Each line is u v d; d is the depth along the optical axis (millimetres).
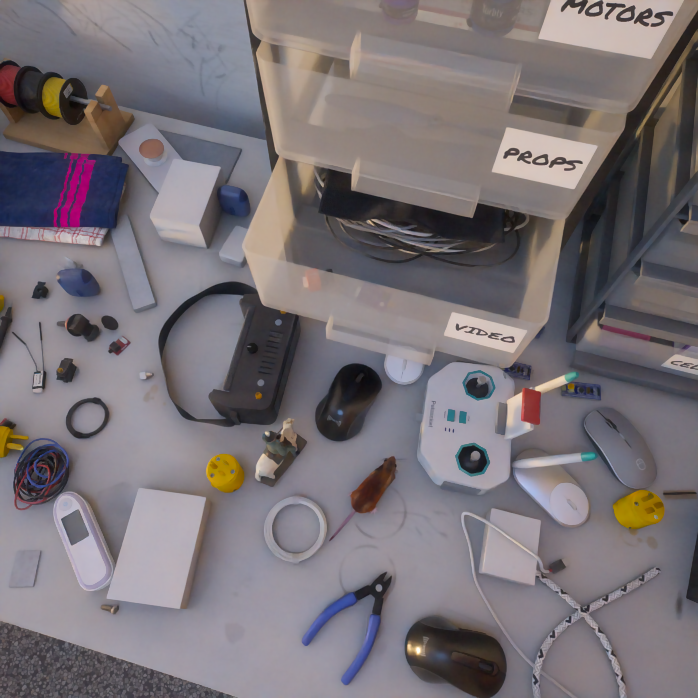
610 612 706
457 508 754
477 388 779
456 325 566
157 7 915
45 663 1343
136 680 1329
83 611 702
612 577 722
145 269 893
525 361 839
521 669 681
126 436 789
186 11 904
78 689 1322
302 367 832
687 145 616
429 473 757
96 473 769
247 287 857
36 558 725
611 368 807
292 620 699
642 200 707
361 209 632
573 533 742
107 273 894
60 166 935
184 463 775
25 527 741
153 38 971
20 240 917
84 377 824
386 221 664
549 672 680
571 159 473
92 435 787
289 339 780
